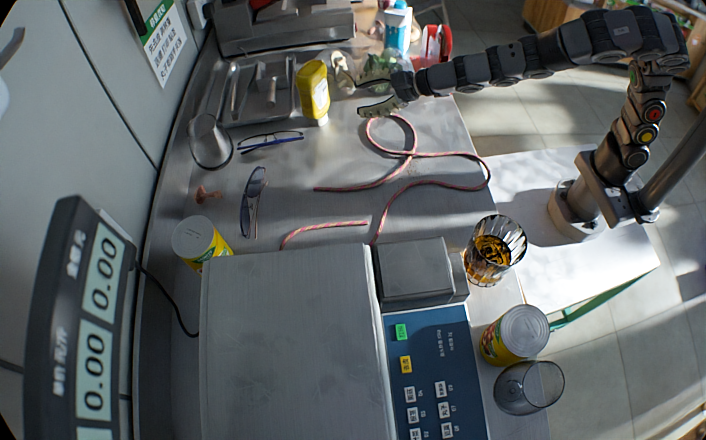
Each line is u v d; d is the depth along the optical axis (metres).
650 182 0.518
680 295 1.324
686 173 0.429
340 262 0.471
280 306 0.442
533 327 0.428
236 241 0.621
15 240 0.235
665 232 1.524
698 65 2.105
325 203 0.657
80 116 0.357
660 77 0.361
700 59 2.026
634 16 0.255
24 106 0.243
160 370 0.467
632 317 1.305
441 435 0.403
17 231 0.239
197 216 0.532
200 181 0.694
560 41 0.335
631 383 1.144
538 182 0.824
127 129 0.486
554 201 0.746
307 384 0.391
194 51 0.772
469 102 2.017
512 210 0.785
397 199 0.657
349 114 0.775
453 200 0.653
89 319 0.198
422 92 0.511
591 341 1.275
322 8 0.857
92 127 0.387
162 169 0.587
